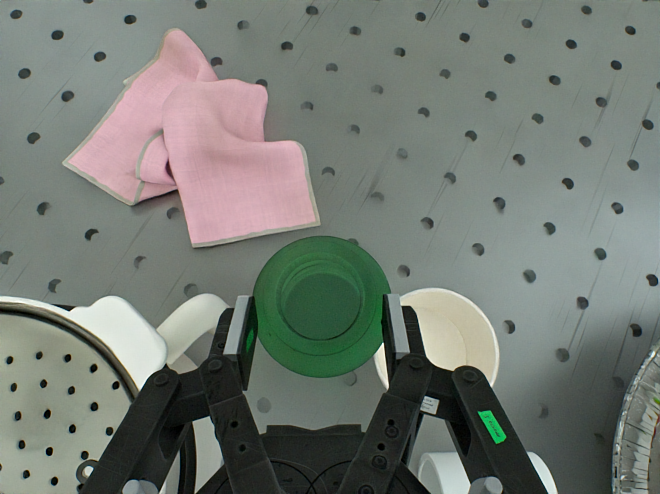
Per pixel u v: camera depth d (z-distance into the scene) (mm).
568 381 393
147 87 442
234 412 147
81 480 186
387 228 422
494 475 135
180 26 470
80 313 210
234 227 412
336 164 437
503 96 466
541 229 429
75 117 437
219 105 383
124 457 140
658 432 383
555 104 467
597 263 423
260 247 412
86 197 416
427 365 168
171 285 399
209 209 410
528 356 397
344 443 144
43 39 459
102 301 212
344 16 483
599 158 452
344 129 447
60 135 431
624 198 442
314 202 424
